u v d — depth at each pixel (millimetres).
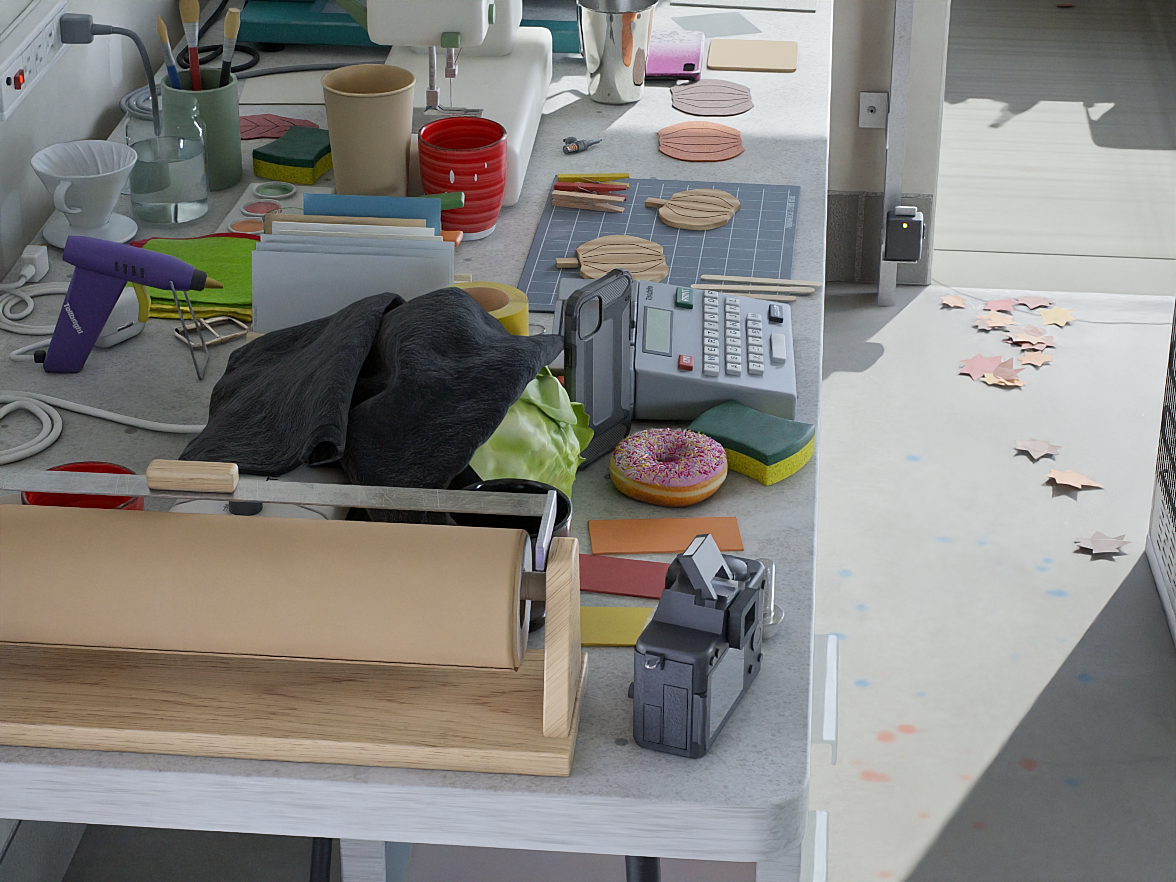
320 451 1903
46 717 1726
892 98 4052
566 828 1691
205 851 2875
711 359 2164
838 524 3554
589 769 1706
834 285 4285
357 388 1941
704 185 2638
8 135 2522
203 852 2874
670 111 2844
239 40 3009
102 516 1716
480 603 1671
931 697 3163
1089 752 3058
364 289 2174
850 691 3175
